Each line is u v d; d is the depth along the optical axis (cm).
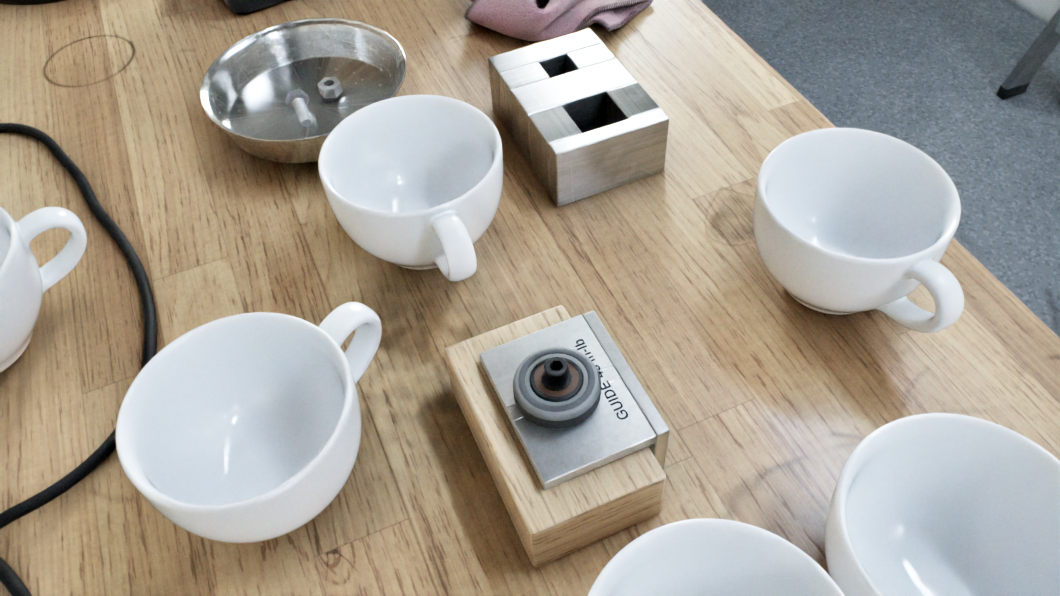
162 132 55.3
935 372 41.3
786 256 39.5
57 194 51.8
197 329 36.2
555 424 34.8
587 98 49.8
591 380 35.4
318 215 49.8
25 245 41.0
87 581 36.0
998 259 164.8
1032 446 31.3
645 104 49.0
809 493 37.5
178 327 44.8
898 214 43.8
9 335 40.1
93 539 37.2
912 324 38.8
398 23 62.5
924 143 187.2
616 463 35.0
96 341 44.3
